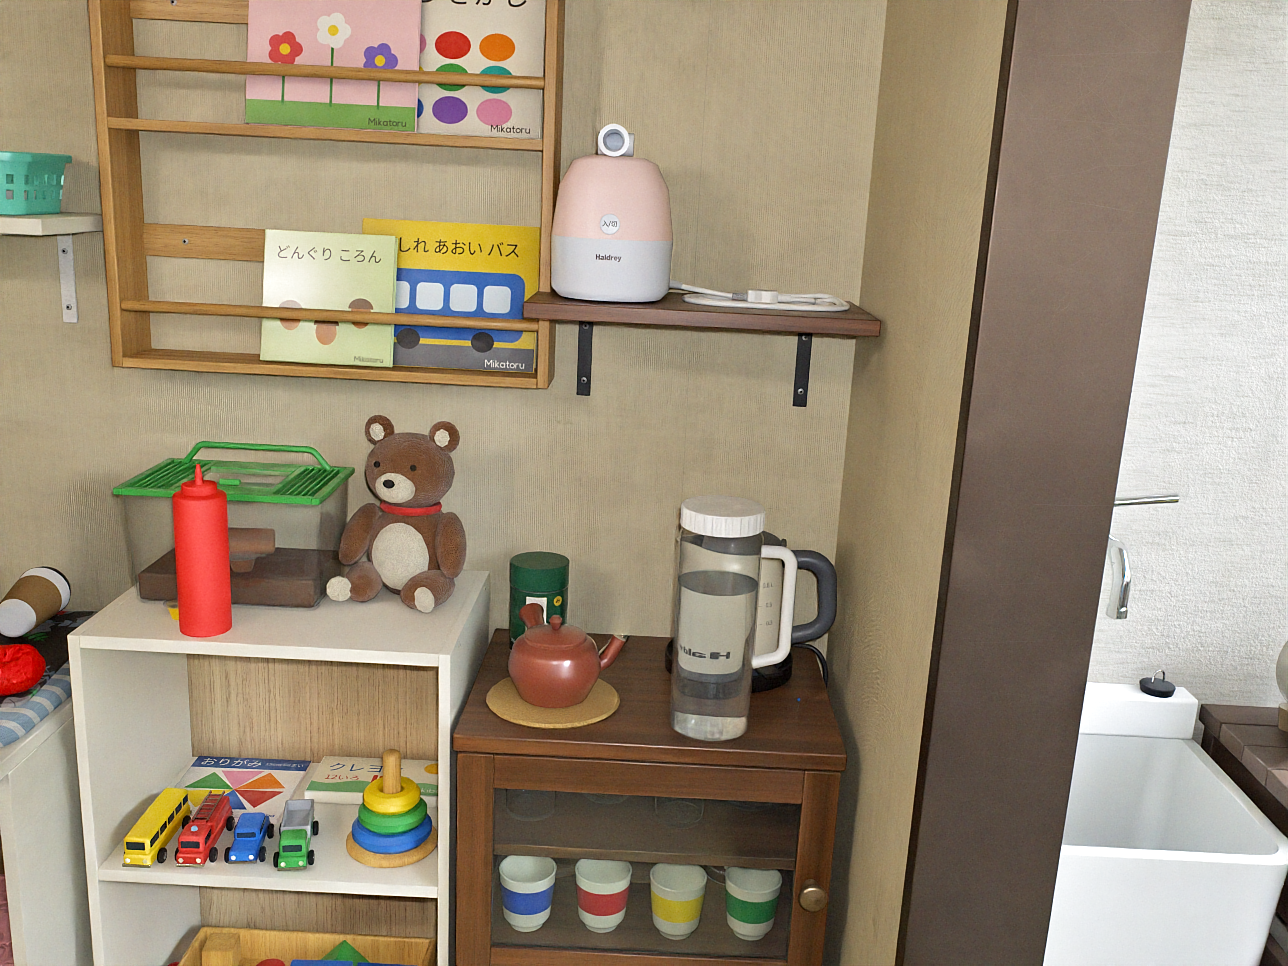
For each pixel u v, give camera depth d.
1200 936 1.322
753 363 1.508
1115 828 1.638
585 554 1.576
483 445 1.540
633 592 1.588
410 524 1.416
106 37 1.349
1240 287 1.476
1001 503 0.941
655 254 1.297
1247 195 1.448
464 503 1.560
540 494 1.555
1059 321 0.904
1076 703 0.984
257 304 1.497
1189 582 1.574
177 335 1.509
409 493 1.380
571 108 1.432
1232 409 1.515
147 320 1.494
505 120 1.389
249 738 1.615
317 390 1.524
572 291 1.300
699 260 1.476
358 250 1.438
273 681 1.593
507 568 1.582
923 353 1.106
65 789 1.358
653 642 1.559
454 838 1.376
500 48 1.386
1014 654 0.974
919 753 1.027
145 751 1.470
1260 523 1.553
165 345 1.512
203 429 1.539
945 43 1.081
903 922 1.054
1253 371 1.502
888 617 1.204
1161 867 1.297
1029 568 0.955
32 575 1.494
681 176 1.451
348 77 1.351
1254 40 1.403
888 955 1.122
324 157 1.451
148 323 1.497
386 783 1.405
